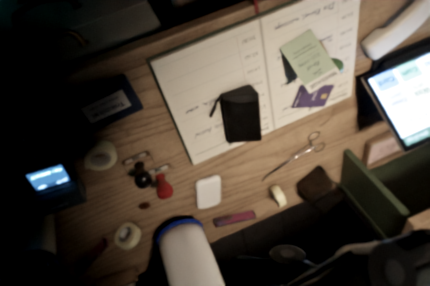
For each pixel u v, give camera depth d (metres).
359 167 0.834
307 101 0.692
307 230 2.846
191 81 0.565
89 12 0.676
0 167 0.556
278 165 0.821
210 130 0.652
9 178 0.575
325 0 0.555
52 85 0.498
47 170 0.560
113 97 0.527
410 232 0.134
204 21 0.524
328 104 0.724
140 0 0.666
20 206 0.623
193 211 0.821
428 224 0.711
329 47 0.623
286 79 0.636
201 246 0.739
